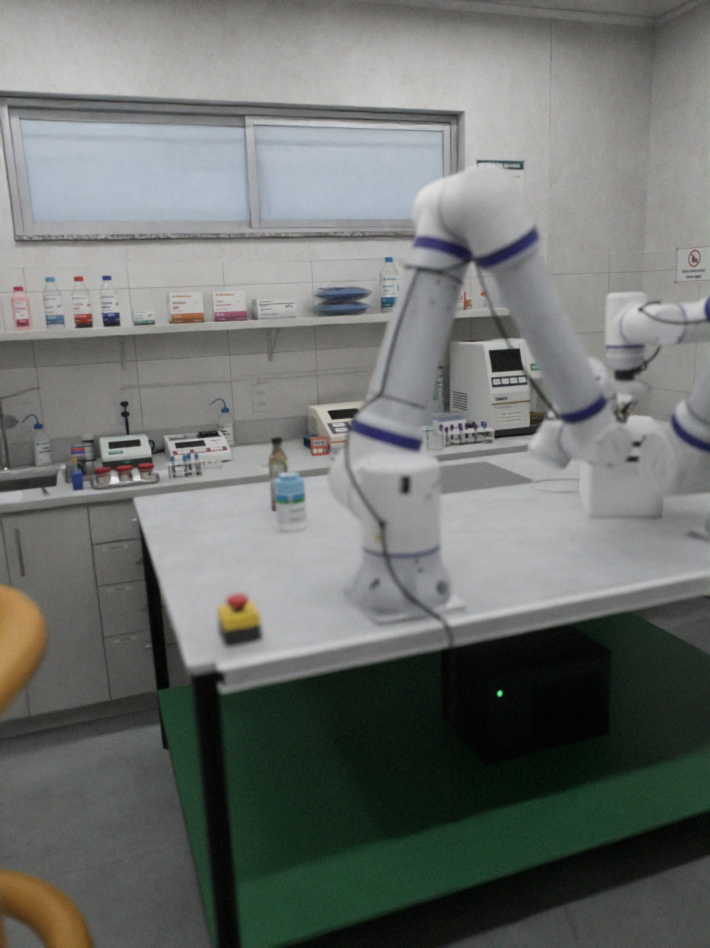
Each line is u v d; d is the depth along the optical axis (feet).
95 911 6.491
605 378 5.643
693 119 11.827
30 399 10.373
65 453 10.600
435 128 11.783
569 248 12.658
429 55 11.252
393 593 4.828
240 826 6.325
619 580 5.373
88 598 8.980
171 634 9.405
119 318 9.965
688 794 6.496
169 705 8.291
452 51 11.354
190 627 4.880
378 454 5.244
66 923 4.689
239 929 4.868
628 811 6.315
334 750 7.339
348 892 5.574
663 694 8.105
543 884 6.586
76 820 7.660
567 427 5.415
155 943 6.139
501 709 6.932
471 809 6.418
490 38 11.507
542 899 6.424
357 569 5.804
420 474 4.728
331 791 6.728
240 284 10.998
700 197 11.867
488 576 5.551
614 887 6.525
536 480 8.219
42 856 7.173
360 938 6.107
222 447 10.202
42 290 10.157
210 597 5.368
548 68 11.909
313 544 6.443
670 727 7.493
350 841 6.098
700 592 5.445
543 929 6.122
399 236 11.649
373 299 11.704
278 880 5.718
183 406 11.072
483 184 4.661
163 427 11.036
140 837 7.376
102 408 10.706
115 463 9.863
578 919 6.205
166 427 11.050
